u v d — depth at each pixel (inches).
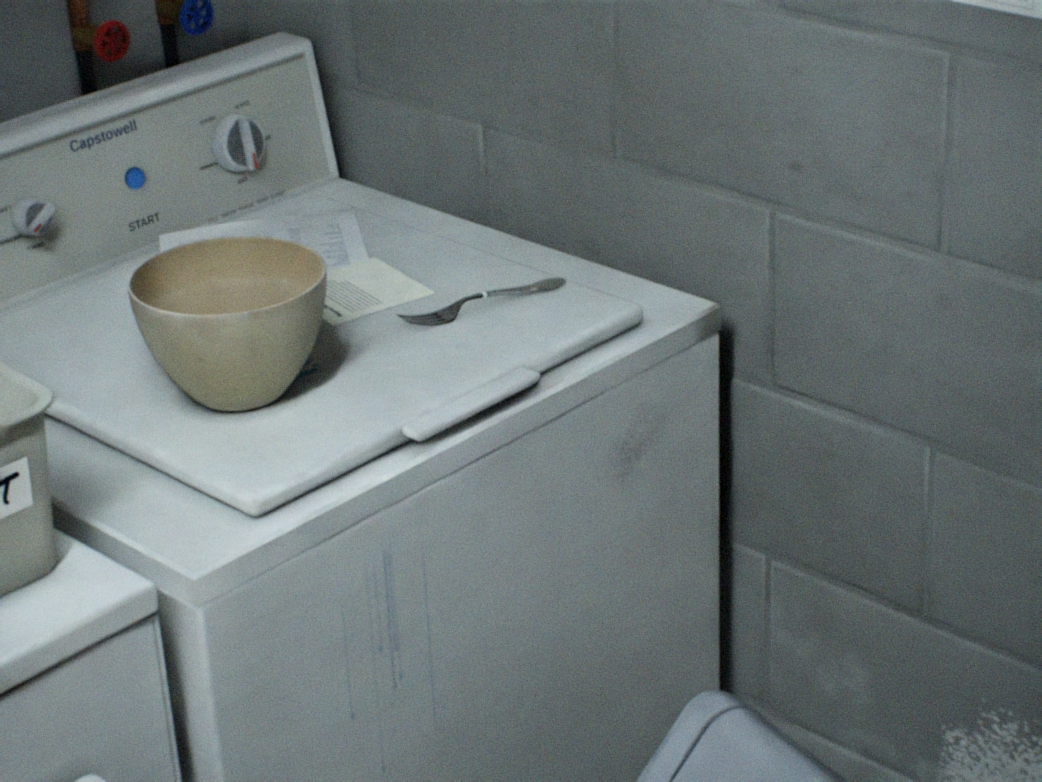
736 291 88.54
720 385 91.09
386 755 80.03
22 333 85.23
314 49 101.95
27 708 67.71
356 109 101.41
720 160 86.50
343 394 79.28
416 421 77.30
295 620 74.33
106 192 92.58
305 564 73.89
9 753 67.70
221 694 72.73
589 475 84.16
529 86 92.67
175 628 72.27
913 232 81.01
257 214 97.86
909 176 80.21
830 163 82.61
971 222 79.03
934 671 88.41
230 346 75.17
